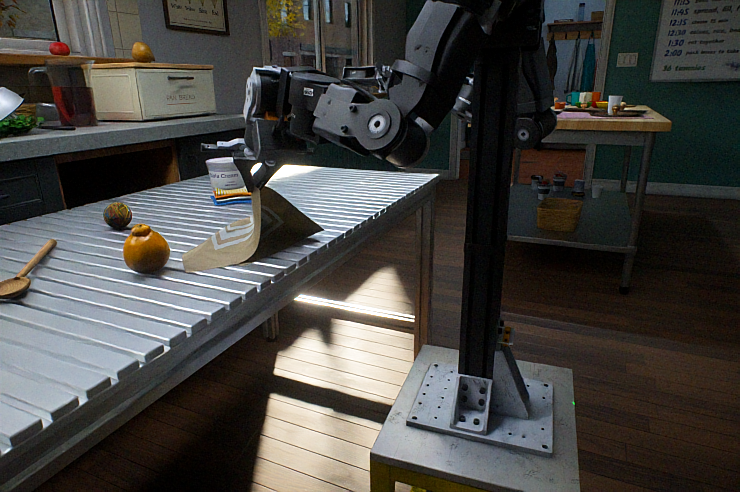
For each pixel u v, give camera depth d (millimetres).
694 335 2062
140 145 1588
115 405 548
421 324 1740
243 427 1553
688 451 1423
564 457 770
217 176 1394
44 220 1117
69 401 473
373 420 1576
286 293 840
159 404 1673
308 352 1981
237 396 1709
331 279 2713
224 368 1879
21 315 652
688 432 1499
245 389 1747
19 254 891
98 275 786
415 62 535
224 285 738
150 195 1356
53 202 1329
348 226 1034
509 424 831
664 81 4287
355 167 4399
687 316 2226
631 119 2260
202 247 860
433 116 555
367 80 987
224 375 1833
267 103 663
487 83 697
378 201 1243
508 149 715
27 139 1227
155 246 771
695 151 4358
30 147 1234
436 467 754
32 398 477
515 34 627
